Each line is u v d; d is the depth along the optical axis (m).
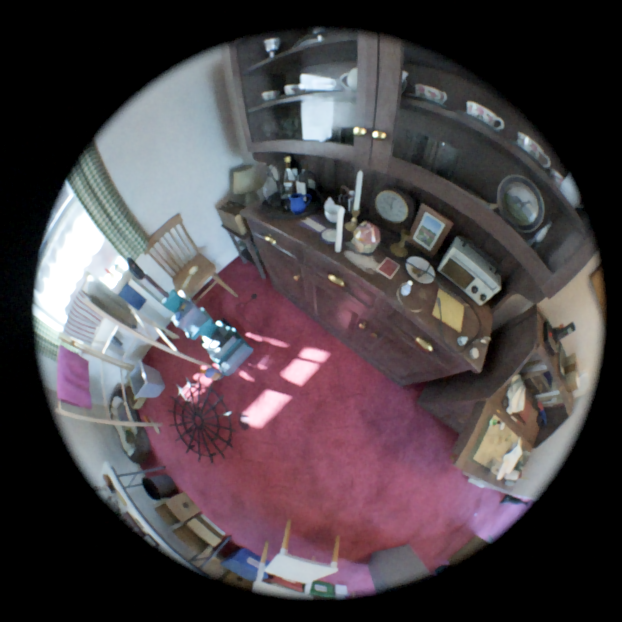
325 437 1.081
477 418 0.466
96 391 0.679
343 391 1.233
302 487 0.884
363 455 1.000
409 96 0.162
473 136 0.201
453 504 0.587
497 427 0.403
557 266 0.147
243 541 0.492
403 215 0.622
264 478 0.911
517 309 0.515
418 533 0.483
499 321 0.656
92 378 0.634
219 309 1.561
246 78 0.208
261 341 1.417
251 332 1.453
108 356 0.721
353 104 0.357
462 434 0.484
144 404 1.083
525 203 0.213
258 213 0.830
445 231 0.540
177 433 1.010
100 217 0.338
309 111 0.471
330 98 0.274
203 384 1.245
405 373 0.979
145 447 0.773
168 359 1.330
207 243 1.448
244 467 0.945
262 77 0.239
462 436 0.474
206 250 1.487
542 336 0.307
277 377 1.289
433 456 0.917
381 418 1.124
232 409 1.166
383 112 0.217
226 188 1.212
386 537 0.535
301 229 0.743
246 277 1.713
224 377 1.281
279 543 0.537
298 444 1.058
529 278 0.301
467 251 0.492
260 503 0.784
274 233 0.855
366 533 0.599
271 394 1.230
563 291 0.211
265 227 0.806
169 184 0.758
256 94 0.324
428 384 1.175
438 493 0.713
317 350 1.377
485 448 0.372
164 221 0.930
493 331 0.699
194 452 0.951
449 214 0.529
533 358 0.387
